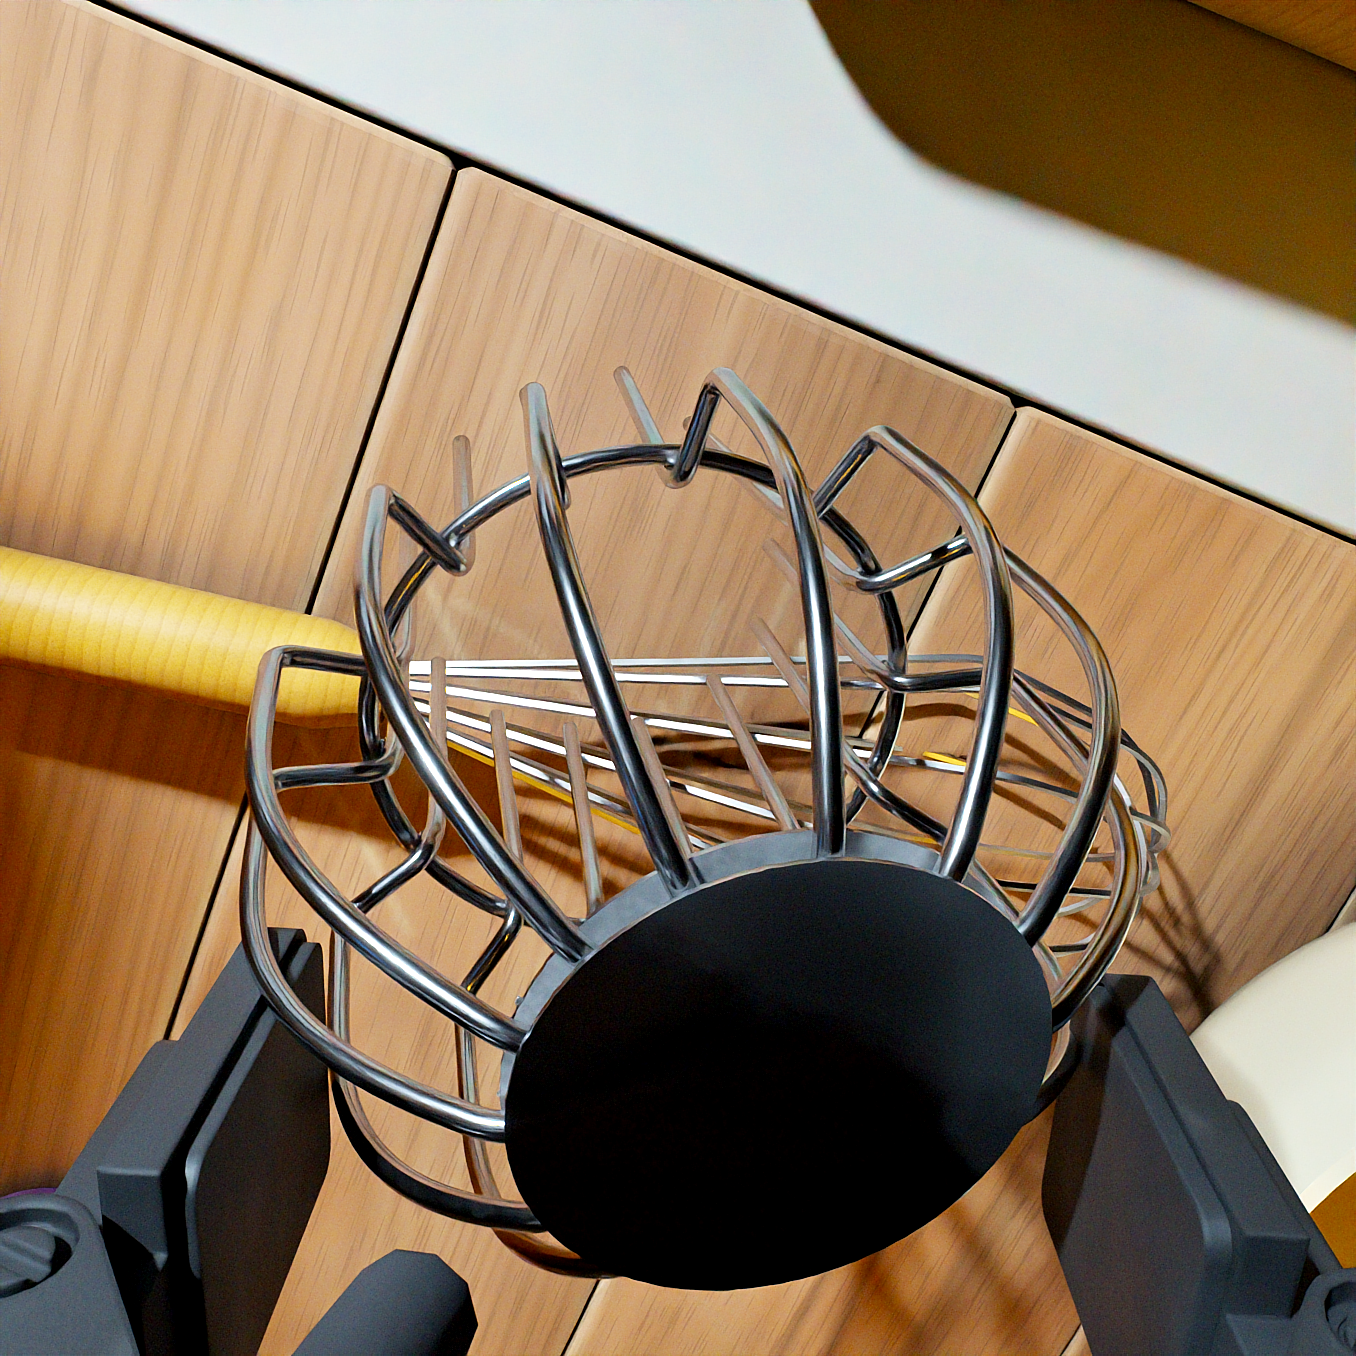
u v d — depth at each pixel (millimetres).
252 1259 120
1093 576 278
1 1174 302
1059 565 276
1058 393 264
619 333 251
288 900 285
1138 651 285
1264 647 288
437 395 252
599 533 264
